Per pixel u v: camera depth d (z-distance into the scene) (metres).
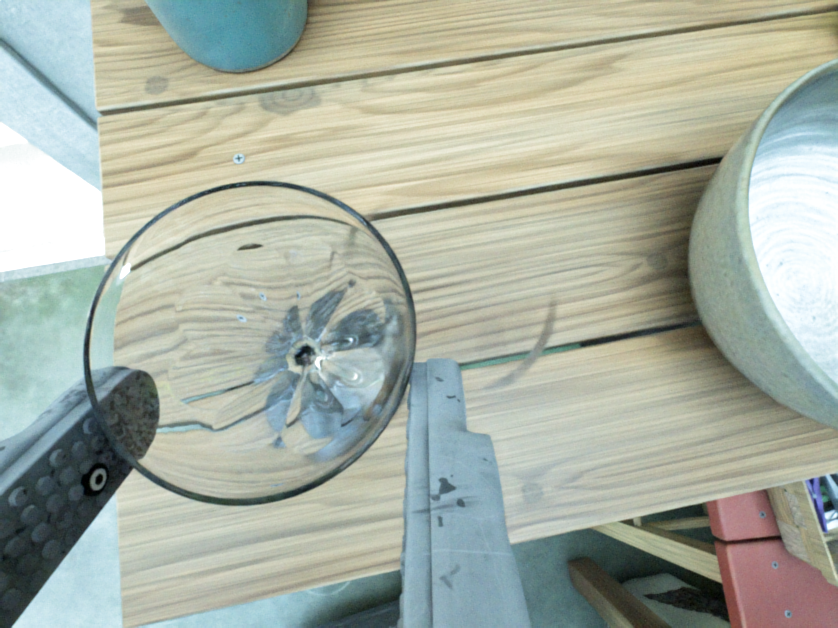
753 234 0.212
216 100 0.230
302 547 0.188
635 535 0.707
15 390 0.906
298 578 0.185
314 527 0.189
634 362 0.208
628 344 0.210
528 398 0.203
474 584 0.052
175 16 0.198
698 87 0.241
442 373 0.092
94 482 0.085
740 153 0.157
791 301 0.206
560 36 0.245
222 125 0.227
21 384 0.909
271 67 0.235
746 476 0.199
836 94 0.179
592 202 0.224
